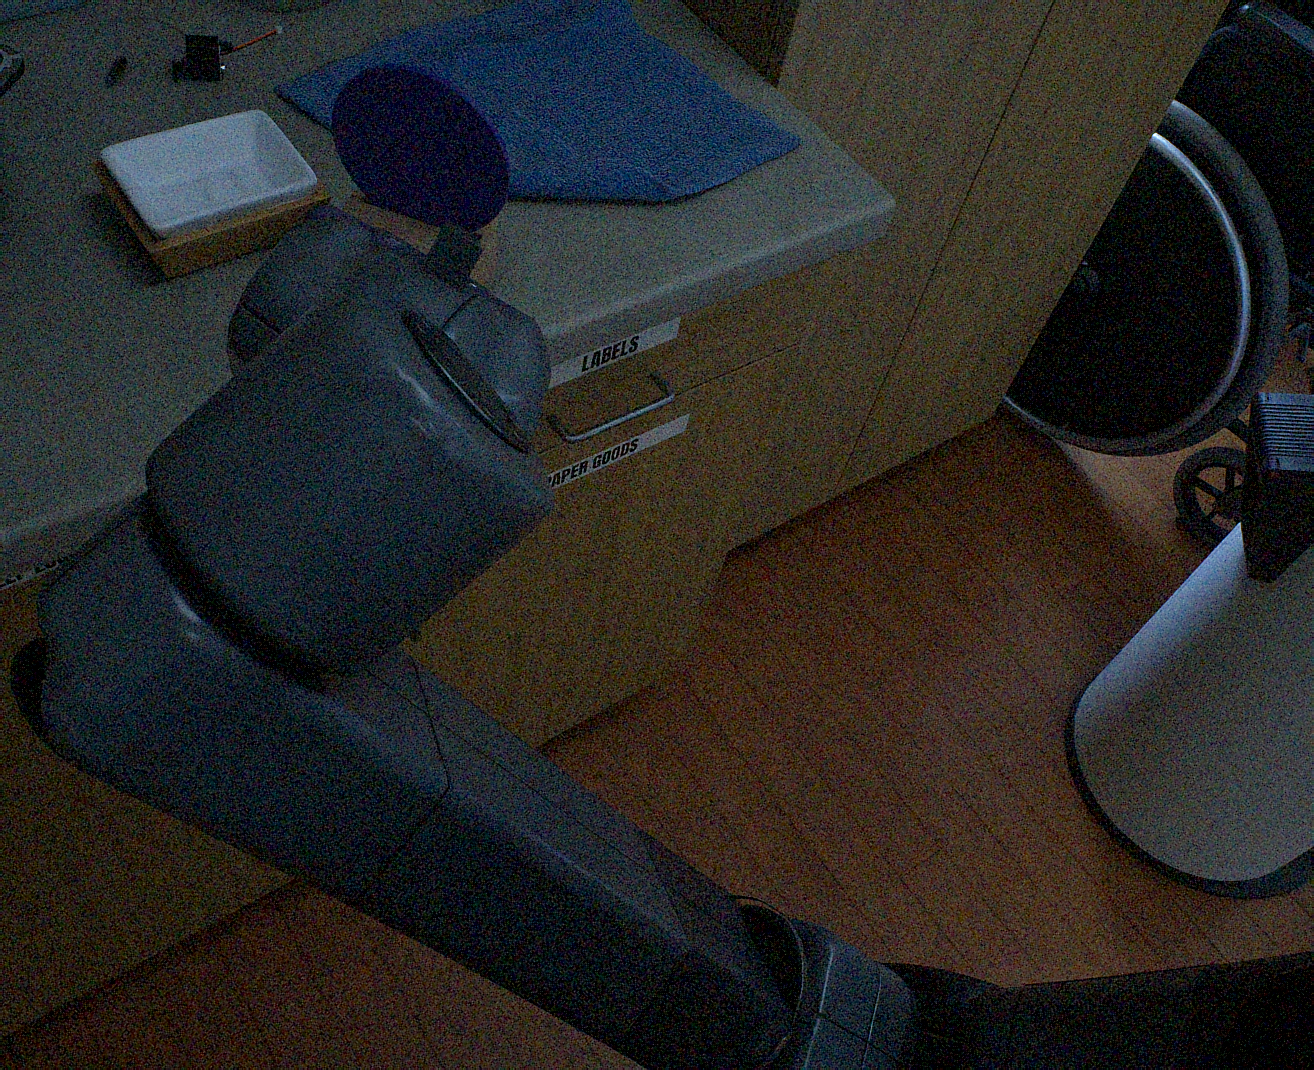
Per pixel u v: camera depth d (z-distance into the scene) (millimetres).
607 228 883
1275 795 1430
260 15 974
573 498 1087
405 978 1419
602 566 1228
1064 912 1584
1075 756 1704
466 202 768
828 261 1039
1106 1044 417
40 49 910
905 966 553
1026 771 1700
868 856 1591
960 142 1262
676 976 423
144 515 303
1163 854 1614
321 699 312
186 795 311
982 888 1587
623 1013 424
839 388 1536
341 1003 1392
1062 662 1819
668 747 1643
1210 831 1533
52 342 747
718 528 1329
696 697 1694
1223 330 1731
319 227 422
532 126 923
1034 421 2038
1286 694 1329
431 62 944
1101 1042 420
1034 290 1670
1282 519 1232
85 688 291
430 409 275
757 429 1202
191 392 739
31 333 749
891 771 1670
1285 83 1567
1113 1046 414
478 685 1267
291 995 1390
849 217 933
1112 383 1921
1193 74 1646
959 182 1323
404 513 281
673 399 994
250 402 284
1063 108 1337
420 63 944
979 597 1868
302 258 409
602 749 1627
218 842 1186
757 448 1235
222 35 952
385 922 365
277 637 288
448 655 1174
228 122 819
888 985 506
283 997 1387
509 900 374
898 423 1741
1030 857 1623
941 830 1628
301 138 893
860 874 1575
